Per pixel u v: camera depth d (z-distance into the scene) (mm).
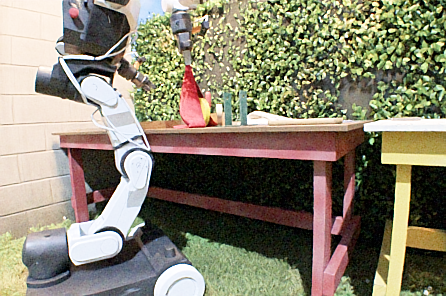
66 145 1756
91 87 954
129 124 1069
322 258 830
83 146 1605
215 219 1893
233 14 1785
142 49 2317
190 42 1043
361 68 1338
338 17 1397
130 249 1213
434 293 924
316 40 1452
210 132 947
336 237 1537
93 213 2052
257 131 834
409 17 1129
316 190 821
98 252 991
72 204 1893
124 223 1084
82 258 960
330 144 745
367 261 1249
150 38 2269
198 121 1037
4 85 1561
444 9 1094
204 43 1958
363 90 1371
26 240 909
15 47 1598
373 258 1231
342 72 1397
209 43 1913
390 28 1254
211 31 1909
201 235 1659
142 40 2322
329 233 876
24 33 1637
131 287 939
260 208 1542
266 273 1178
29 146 1710
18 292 1047
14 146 1629
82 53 994
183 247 1492
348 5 1357
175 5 1028
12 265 1299
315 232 836
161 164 2289
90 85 952
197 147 1045
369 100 1359
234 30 1795
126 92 2353
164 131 1090
